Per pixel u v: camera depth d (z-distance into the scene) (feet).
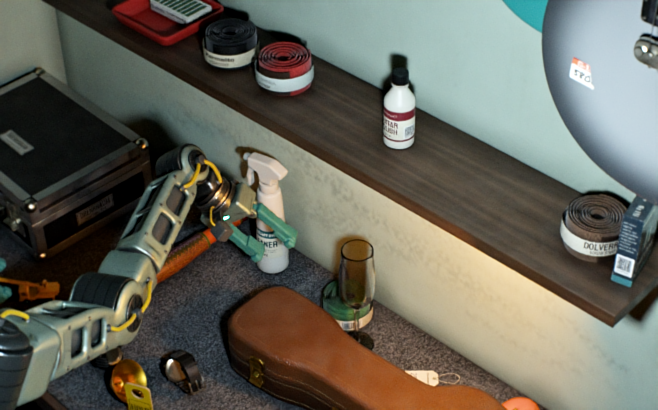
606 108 3.711
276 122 5.879
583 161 5.341
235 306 7.012
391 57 5.927
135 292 5.455
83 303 5.267
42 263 7.316
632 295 4.916
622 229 4.800
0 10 7.793
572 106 3.828
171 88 7.545
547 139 5.437
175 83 7.482
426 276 6.599
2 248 7.426
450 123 5.856
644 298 5.476
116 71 7.941
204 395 6.487
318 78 6.168
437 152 5.677
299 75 5.996
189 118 7.565
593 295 4.921
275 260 7.145
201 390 6.363
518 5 4.564
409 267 6.671
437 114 5.891
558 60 3.777
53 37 8.244
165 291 7.115
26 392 4.550
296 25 6.339
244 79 6.172
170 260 7.135
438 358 6.673
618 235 4.978
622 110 3.664
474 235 5.222
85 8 6.765
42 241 7.221
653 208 4.806
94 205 7.407
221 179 6.228
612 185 5.284
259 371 6.353
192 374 6.321
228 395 6.486
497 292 6.227
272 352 6.265
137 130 8.122
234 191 6.294
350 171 5.634
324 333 6.361
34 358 4.502
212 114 7.350
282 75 5.950
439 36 5.613
